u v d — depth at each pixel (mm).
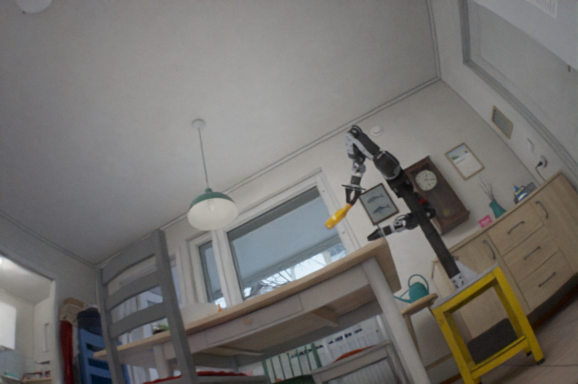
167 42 1963
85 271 3393
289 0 1990
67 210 2766
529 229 1486
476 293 1216
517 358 1024
